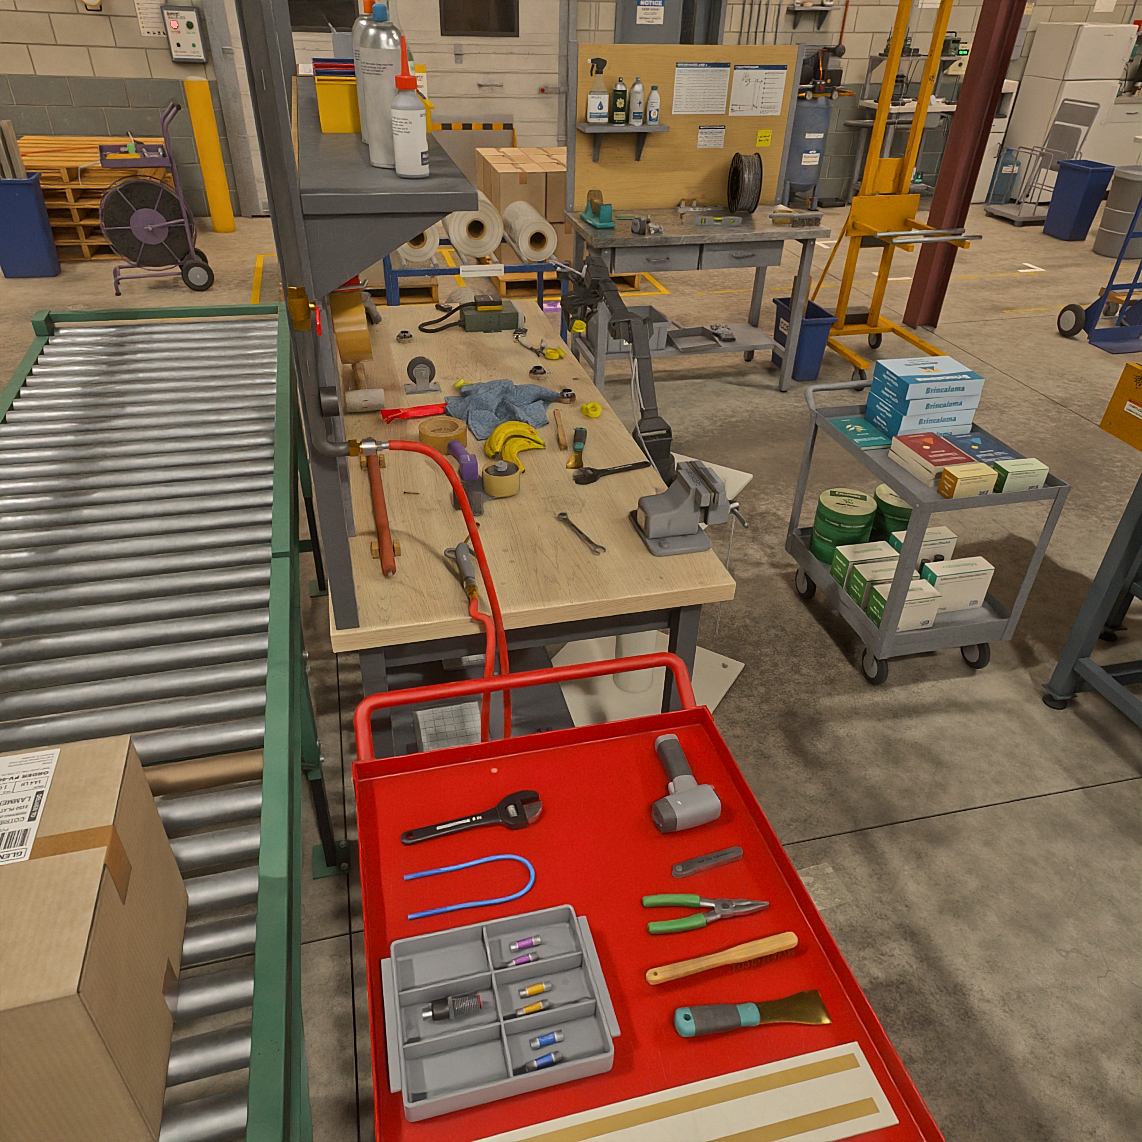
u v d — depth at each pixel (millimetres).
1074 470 4104
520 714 2336
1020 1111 1769
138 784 1044
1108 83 8444
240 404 2483
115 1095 905
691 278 6607
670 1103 951
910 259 7187
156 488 2092
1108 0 8677
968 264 7087
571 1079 966
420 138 1218
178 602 1753
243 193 7694
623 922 1132
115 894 923
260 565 1856
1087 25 8165
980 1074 1823
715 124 4448
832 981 1075
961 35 8502
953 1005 1940
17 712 1525
